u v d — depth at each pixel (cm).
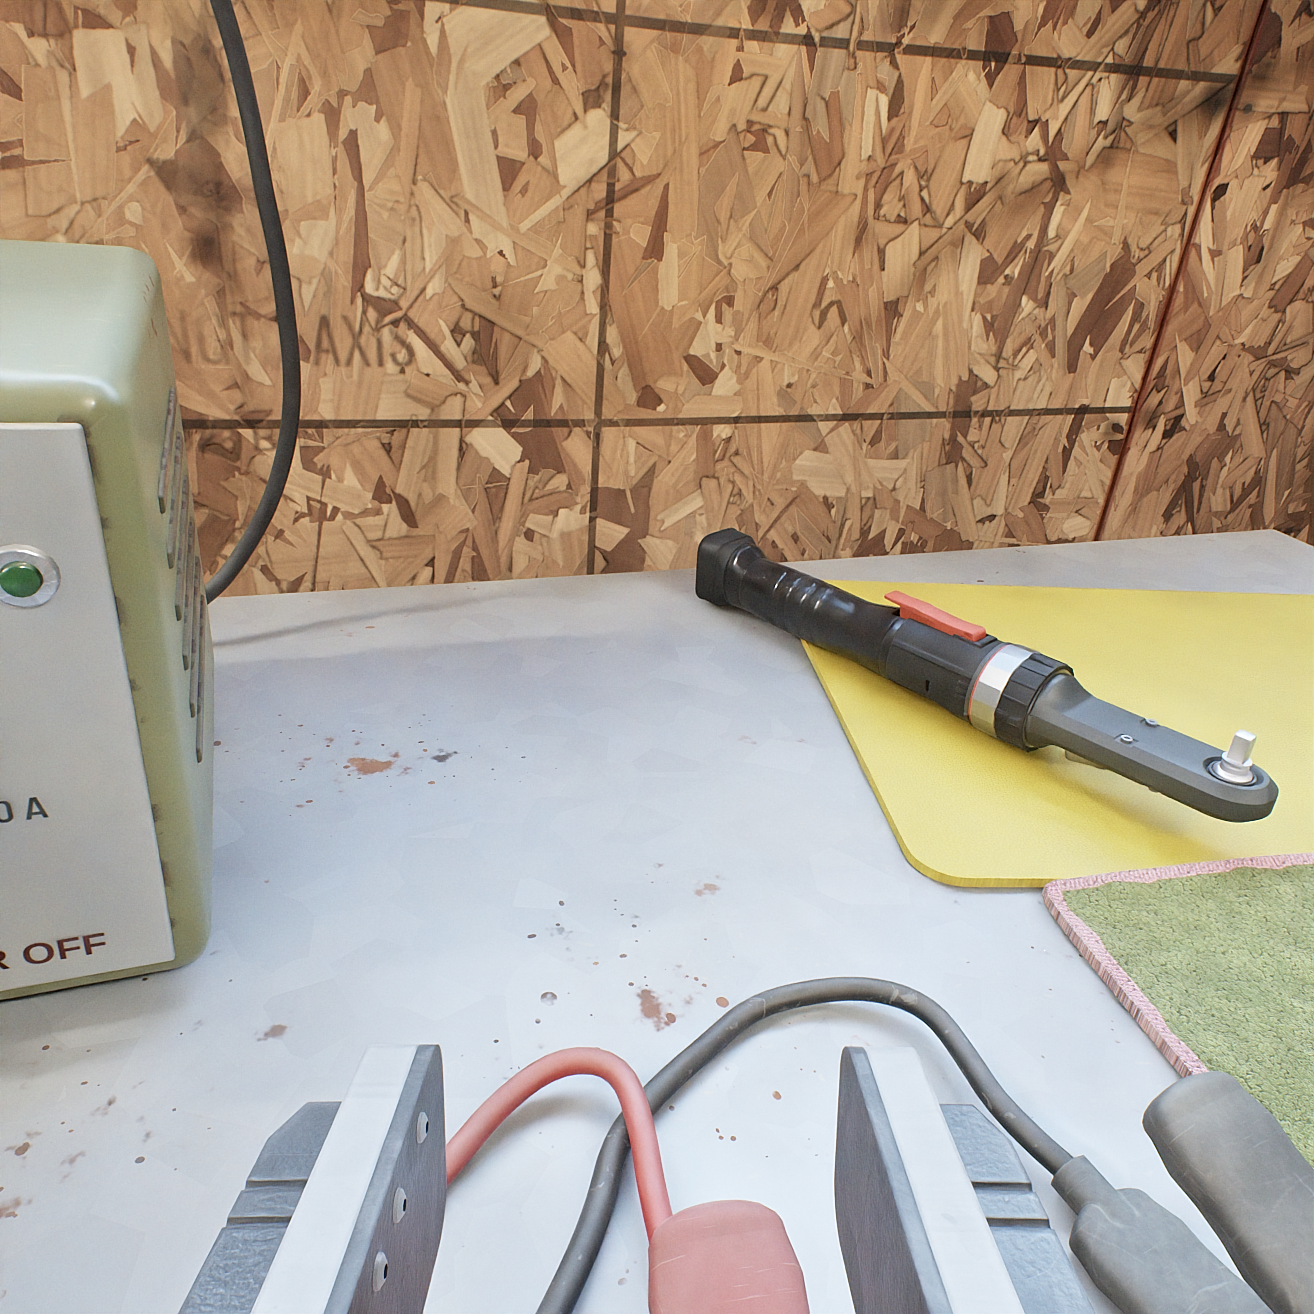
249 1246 8.7
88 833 24.8
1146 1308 22.2
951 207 66.6
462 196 56.9
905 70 61.8
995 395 74.2
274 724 40.0
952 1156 9.2
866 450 72.7
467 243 58.0
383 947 30.4
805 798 38.7
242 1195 9.2
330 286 56.7
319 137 53.5
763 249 63.7
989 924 33.5
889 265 67.0
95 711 23.5
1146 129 68.7
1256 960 32.5
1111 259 72.3
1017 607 54.6
